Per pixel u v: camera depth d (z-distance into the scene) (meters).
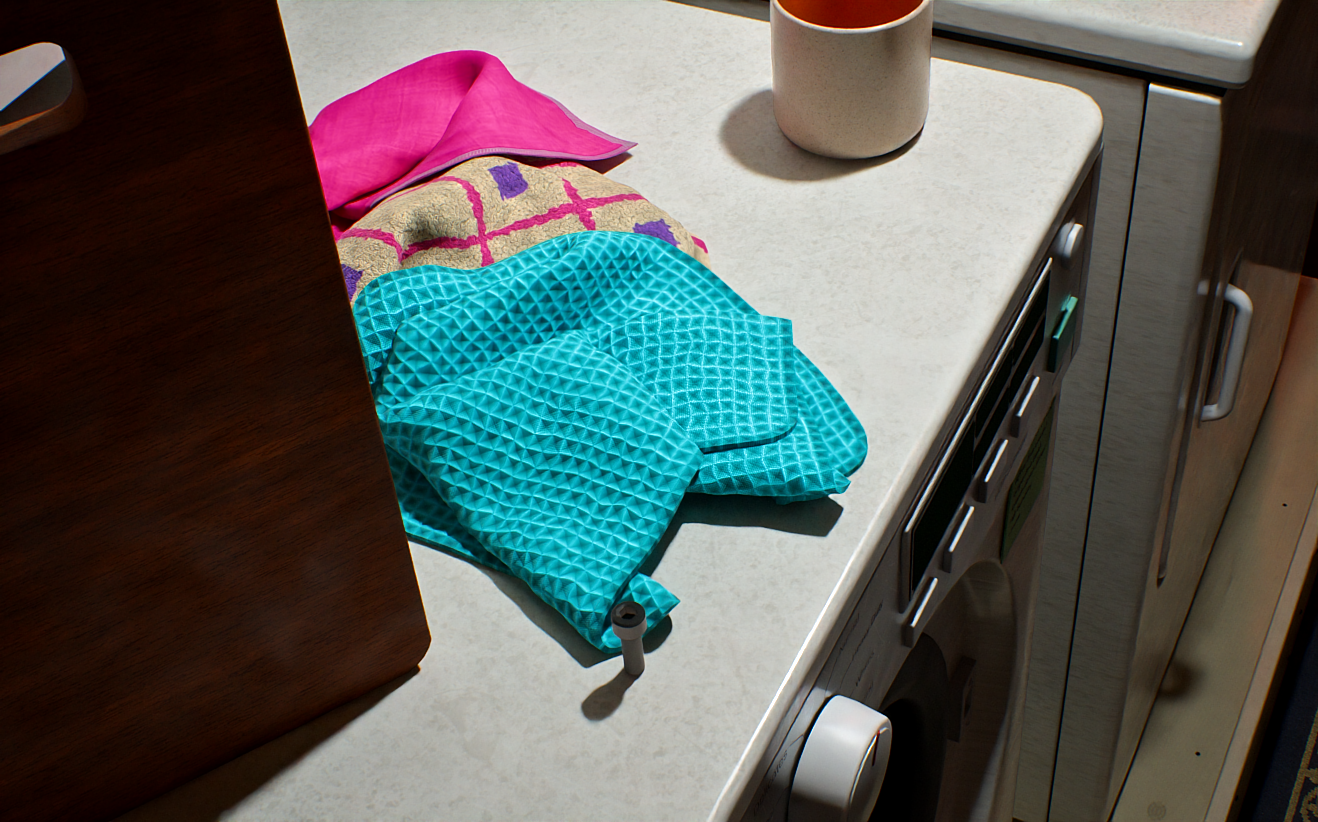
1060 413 1.392
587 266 0.800
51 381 0.543
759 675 0.697
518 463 0.753
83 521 0.580
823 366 0.818
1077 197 0.937
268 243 0.556
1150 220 1.236
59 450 0.559
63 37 0.483
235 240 0.549
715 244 0.885
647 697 0.693
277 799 0.670
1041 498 1.132
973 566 1.086
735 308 0.831
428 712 0.694
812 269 0.867
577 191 0.859
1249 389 1.881
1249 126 1.260
